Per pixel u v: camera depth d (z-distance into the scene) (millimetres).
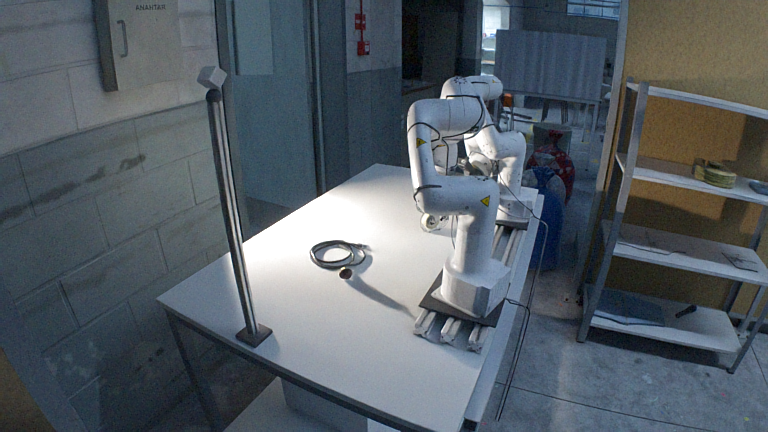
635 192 1764
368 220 1331
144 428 1332
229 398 1555
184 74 1185
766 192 1195
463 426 633
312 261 1084
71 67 905
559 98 4240
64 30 853
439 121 820
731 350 1403
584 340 1812
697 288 1742
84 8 887
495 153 1100
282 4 2181
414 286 974
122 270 1194
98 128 1032
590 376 1587
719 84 1367
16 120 794
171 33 1098
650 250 1541
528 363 1708
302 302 919
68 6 841
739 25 1213
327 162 2518
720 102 1191
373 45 2507
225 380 1650
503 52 4329
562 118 6889
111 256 1147
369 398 656
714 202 1562
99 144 1044
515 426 1394
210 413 1098
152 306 1330
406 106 3862
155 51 1064
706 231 1628
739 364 1463
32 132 843
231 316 866
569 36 3879
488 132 1093
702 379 1440
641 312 1738
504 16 7917
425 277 1009
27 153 841
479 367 713
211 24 1333
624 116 1641
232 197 671
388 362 737
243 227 1715
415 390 670
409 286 974
